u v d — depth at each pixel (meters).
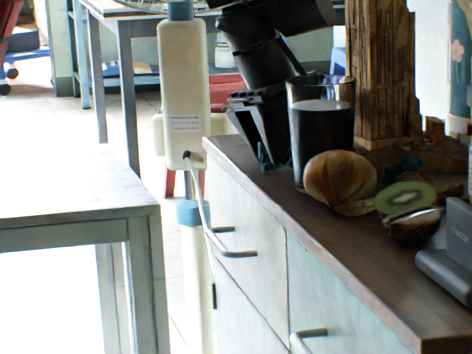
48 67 6.732
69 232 1.536
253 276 1.528
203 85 2.127
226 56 5.749
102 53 5.827
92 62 4.263
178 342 2.821
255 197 1.448
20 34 5.987
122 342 1.951
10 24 1.570
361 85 1.494
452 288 1.050
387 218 1.193
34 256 3.476
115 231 1.549
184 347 2.791
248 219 1.517
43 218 1.521
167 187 4.043
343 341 1.188
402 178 1.357
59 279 3.276
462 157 1.478
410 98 1.490
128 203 1.554
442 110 2.184
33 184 1.662
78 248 3.536
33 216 1.518
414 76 1.489
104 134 4.347
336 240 1.228
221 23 1.467
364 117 1.500
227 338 1.731
